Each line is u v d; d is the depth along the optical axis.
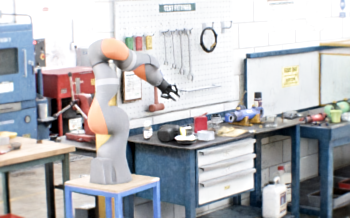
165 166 5.629
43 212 7.426
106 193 4.949
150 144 5.584
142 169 5.770
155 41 5.991
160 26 6.018
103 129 5.045
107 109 5.052
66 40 10.828
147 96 5.974
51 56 10.663
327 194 6.371
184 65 6.242
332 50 7.662
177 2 6.132
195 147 5.401
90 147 6.021
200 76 6.387
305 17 7.435
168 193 5.640
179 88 6.220
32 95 9.458
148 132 5.683
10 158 5.356
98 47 5.103
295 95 7.258
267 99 6.953
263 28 6.976
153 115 6.075
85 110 6.281
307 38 7.483
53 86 9.942
